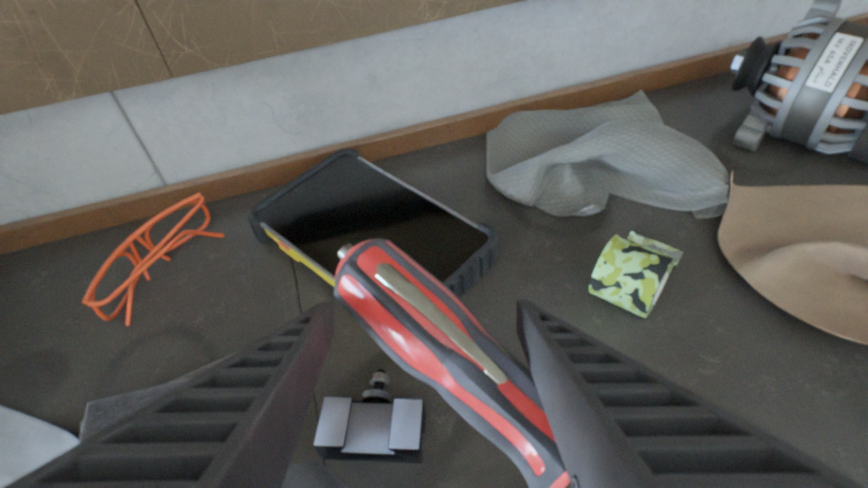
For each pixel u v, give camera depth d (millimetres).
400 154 653
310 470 322
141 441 102
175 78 537
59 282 560
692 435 103
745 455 91
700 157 535
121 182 600
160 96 545
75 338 511
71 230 597
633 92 687
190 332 504
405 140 639
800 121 551
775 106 557
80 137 552
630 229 543
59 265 576
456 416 429
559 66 655
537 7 594
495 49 615
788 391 420
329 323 178
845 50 517
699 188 548
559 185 568
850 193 548
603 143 525
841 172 571
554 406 132
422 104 638
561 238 543
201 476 83
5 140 534
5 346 512
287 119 602
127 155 579
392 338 171
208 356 485
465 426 423
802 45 536
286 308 513
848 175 567
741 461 91
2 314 538
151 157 590
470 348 162
